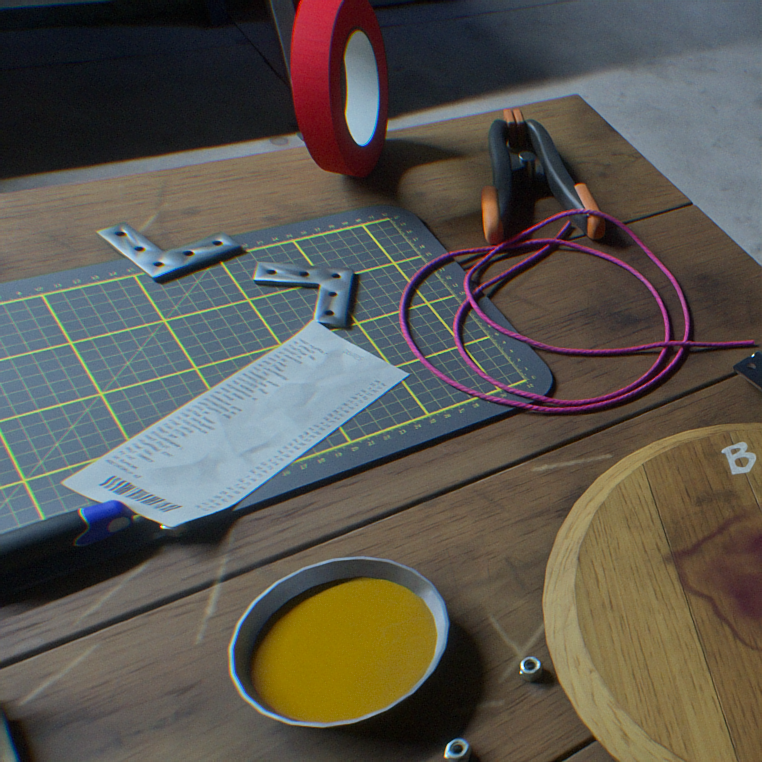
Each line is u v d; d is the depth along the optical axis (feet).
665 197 2.670
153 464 1.824
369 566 1.692
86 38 7.351
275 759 1.518
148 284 2.125
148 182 2.359
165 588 1.679
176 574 1.699
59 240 2.186
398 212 2.422
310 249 2.281
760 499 1.909
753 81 8.631
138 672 1.580
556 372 2.160
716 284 2.456
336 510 1.831
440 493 1.898
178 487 1.799
